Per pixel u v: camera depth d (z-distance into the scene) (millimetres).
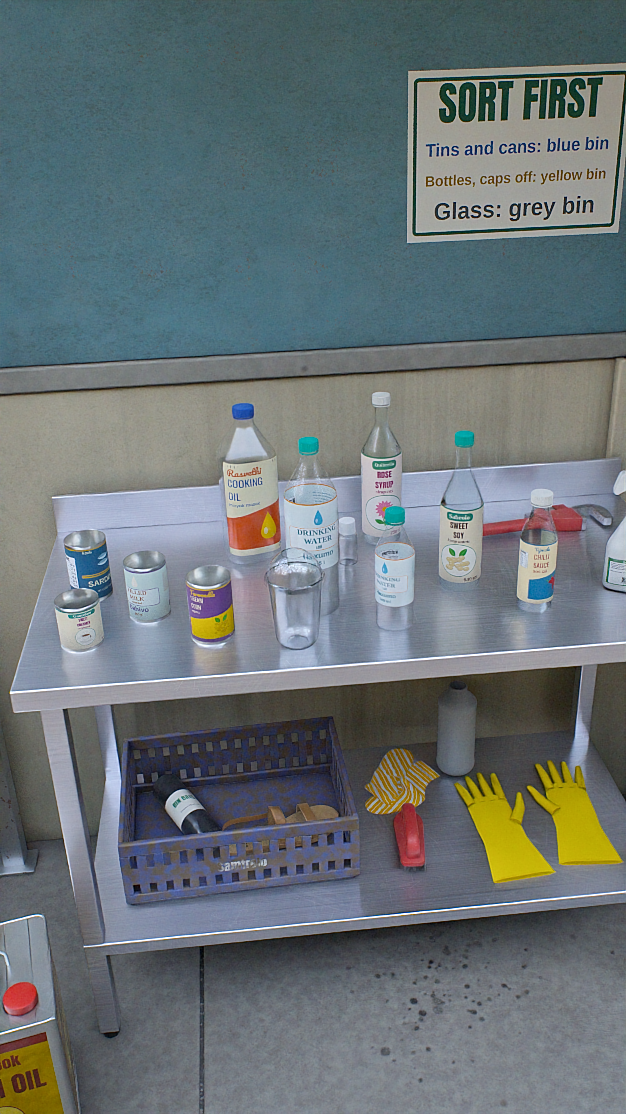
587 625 1713
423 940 2212
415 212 1940
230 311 1989
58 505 2083
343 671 1632
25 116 1800
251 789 2262
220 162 1866
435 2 1784
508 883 2003
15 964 1753
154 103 1811
